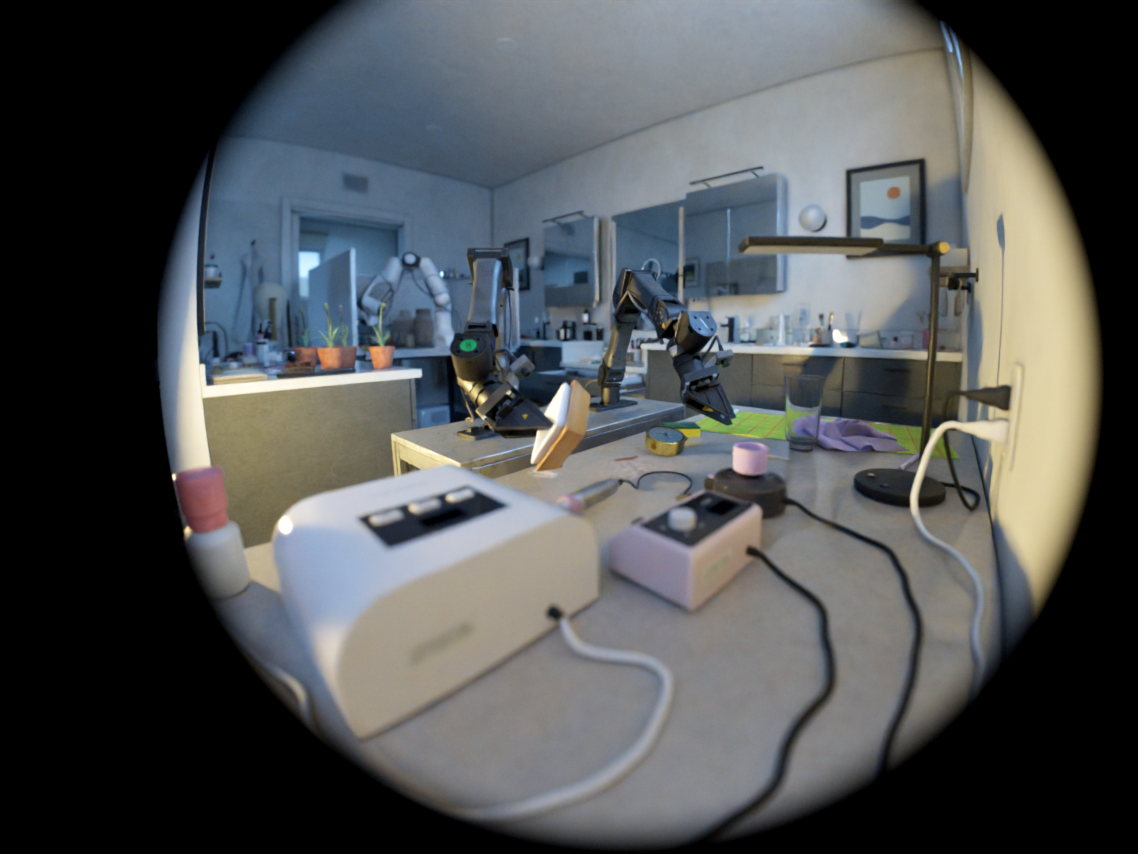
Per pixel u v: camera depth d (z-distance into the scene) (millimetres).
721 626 322
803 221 2315
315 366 1492
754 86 2512
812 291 2474
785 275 2570
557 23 1936
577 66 2327
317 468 1184
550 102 2739
